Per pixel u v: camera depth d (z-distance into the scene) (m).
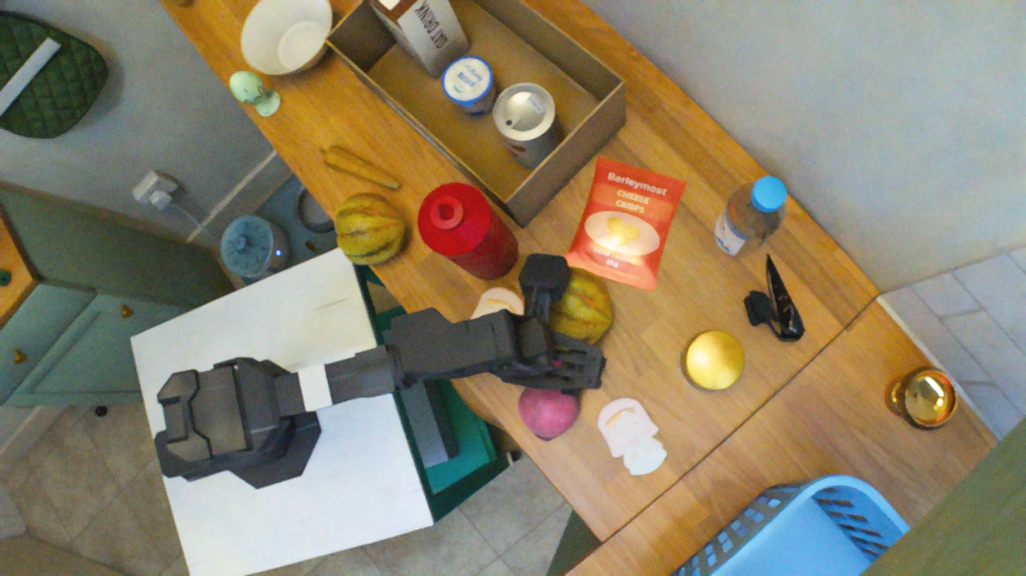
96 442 1.996
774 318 0.728
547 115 0.739
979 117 0.395
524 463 1.708
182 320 1.094
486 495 1.718
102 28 1.131
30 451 2.055
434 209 0.646
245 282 1.933
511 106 0.750
